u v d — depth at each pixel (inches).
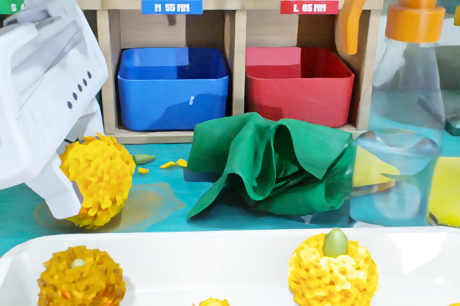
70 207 15.49
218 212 18.61
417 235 15.46
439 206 18.14
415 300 14.82
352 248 13.99
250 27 26.78
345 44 14.57
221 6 21.33
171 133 23.18
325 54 27.00
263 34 26.96
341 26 14.57
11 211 18.44
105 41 21.54
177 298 14.73
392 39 14.73
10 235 17.22
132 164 17.61
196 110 22.97
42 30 14.88
